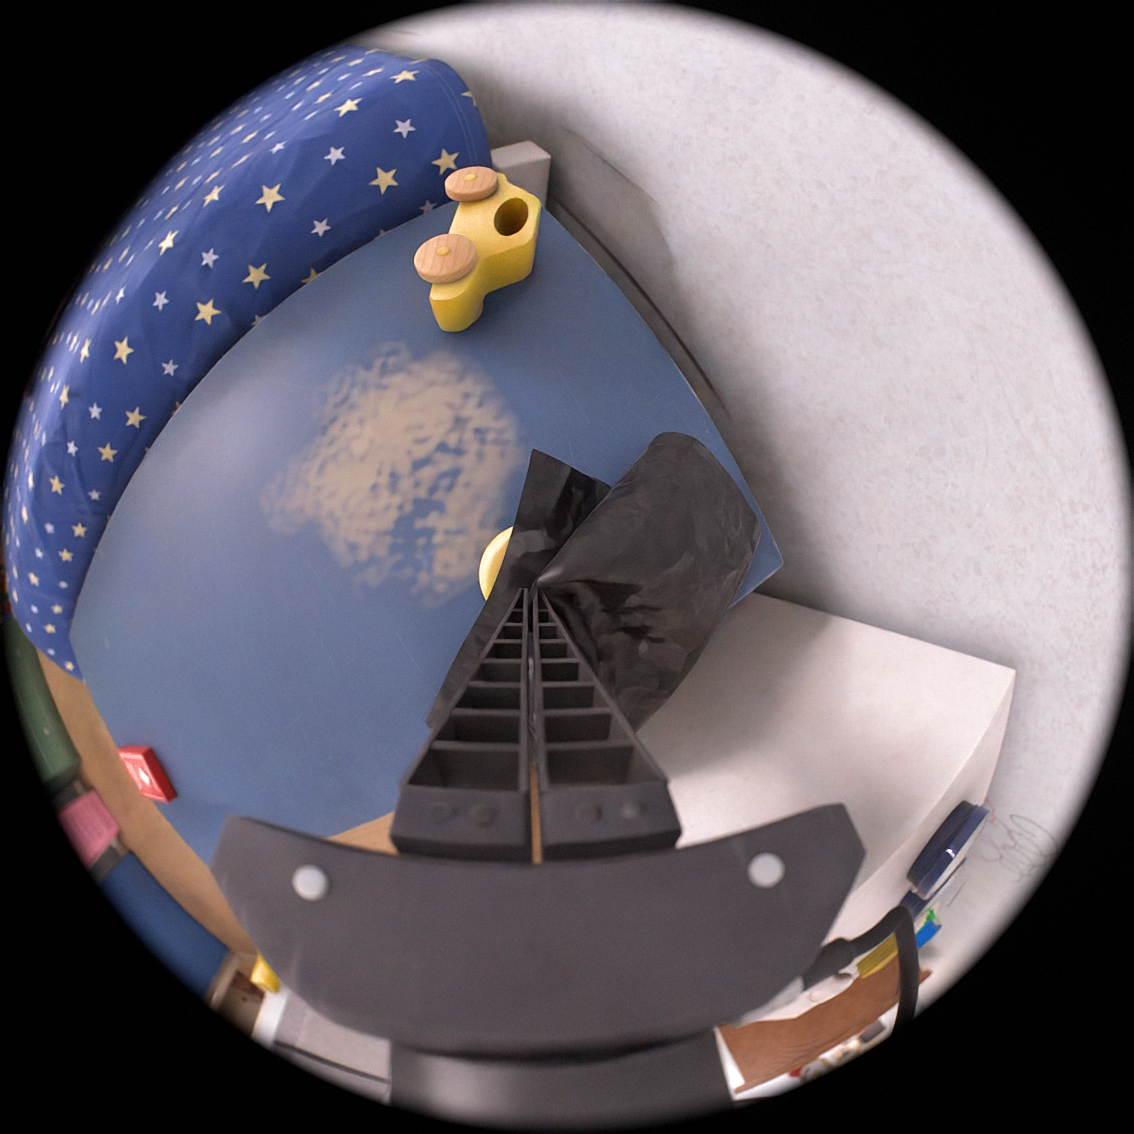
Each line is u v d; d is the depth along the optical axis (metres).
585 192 0.244
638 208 0.218
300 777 0.212
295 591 0.202
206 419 0.177
